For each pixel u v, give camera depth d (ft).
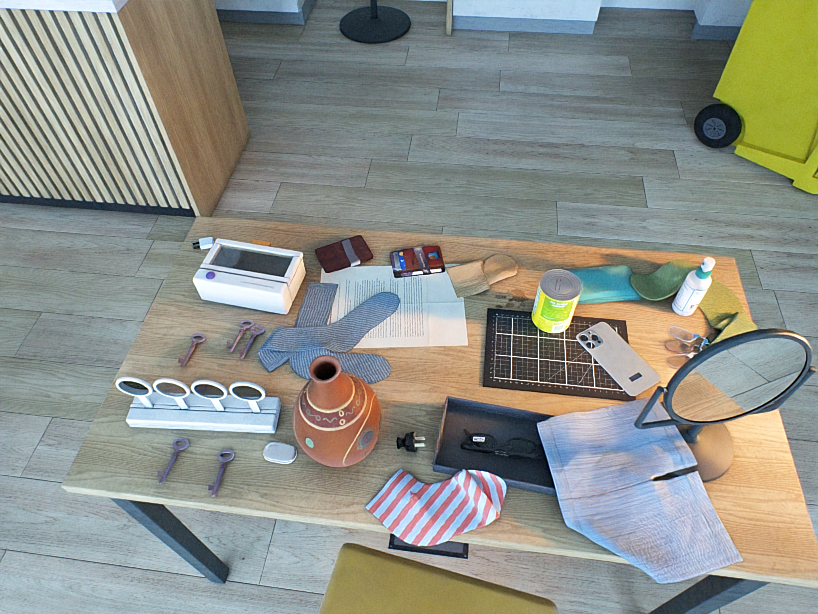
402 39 10.861
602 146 8.757
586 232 7.649
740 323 3.614
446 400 3.301
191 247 4.223
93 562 5.240
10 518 5.500
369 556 3.749
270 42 10.907
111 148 6.952
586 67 10.119
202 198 7.685
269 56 10.595
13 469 5.802
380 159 8.695
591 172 8.393
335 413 2.777
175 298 3.930
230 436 3.295
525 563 5.148
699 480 3.028
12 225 7.990
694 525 2.925
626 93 9.602
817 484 5.520
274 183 8.408
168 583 5.115
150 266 7.456
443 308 3.822
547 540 2.906
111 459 3.226
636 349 3.591
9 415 6.177
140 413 3.306
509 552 5.208
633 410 3.304
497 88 9.782
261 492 3.091
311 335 3.683
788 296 6.916
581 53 10.407
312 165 8.638
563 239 7.581
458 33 10.951
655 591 4.985
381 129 9.148
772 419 3.281
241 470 3.169
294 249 4.186
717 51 10.343
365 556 3.749
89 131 6.863
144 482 3.140
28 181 7.591
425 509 2.992
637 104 9.403
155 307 3.886
